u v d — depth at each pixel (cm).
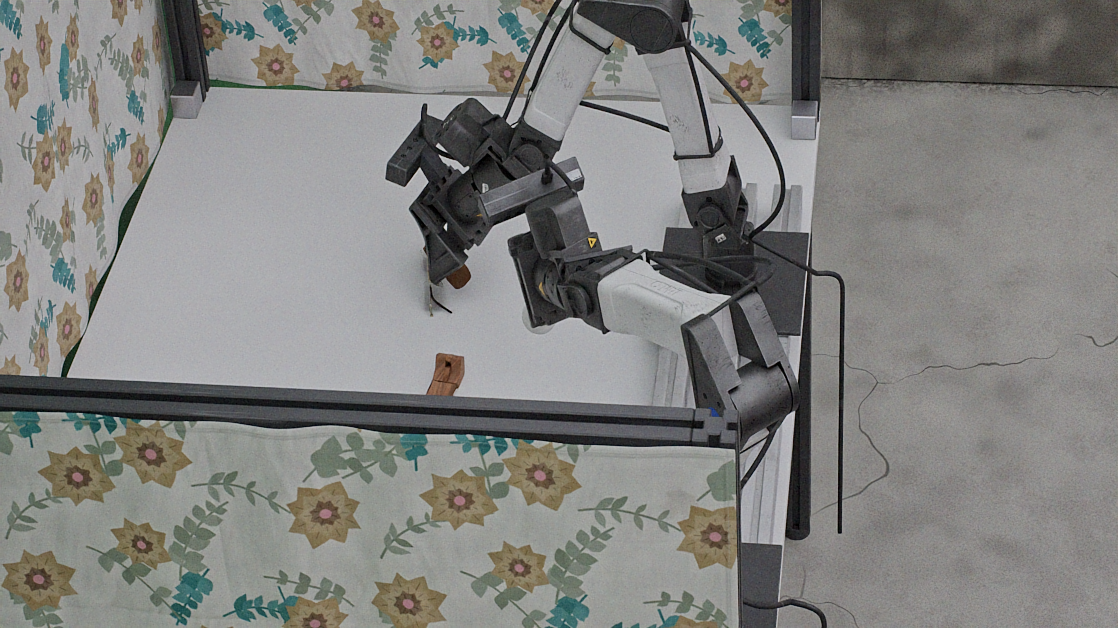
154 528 230.8
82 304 338.9
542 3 365.6
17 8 312.5
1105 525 407.3
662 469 218.2
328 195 359.5
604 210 353.0
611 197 355.1
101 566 235.3
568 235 279.6
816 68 360.2
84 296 340.6
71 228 334.7
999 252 460.4
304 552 229.4
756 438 263.4
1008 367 436.9
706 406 259.3
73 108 334.6
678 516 221.2
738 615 228.2
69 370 334.3
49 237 327.6
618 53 369.7
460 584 229.4
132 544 232.7
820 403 432.9
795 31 357.2
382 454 221.8
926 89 499.8
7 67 311.4
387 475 223.0
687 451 216.9
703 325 257.0
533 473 220.5
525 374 327.9
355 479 224.5
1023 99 495.2
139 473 227.3
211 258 350.2
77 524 232.5
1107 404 428.5
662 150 362.7
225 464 225.4
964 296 451.8
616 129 367.2
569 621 229.5
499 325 335.6
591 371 327.6
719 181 320.4
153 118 367.4
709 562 223.8
